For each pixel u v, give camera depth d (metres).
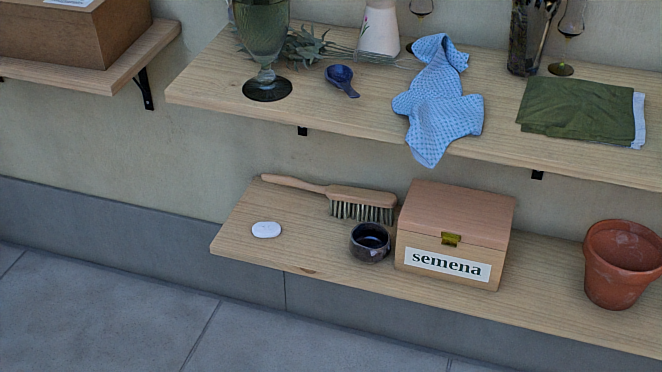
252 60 1.174
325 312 1.785
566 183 1.333
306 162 1.505
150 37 1.322
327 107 1.062
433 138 0.993
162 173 1.669
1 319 1.819
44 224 1.930
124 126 1.610
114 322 1.810
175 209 1.736
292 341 1.762
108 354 1.733
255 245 1.402
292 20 1.287
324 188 1.434
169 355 1.730
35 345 1.754
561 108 1.043
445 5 1.187
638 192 1.296
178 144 1.591
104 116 1.610
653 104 1.067
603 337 1.223
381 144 1.412
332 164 1.485
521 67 1.116
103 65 1.218
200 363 1.712
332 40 1.227
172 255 1.836
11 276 1.936
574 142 0.991
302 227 1.442
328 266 1.357
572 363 1.619
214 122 1.516
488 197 1.315
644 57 1.136
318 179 1.525
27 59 1.255
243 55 1.187
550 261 1.366
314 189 1.437
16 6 1.182
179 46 1.417
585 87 1.081
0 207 1.945
